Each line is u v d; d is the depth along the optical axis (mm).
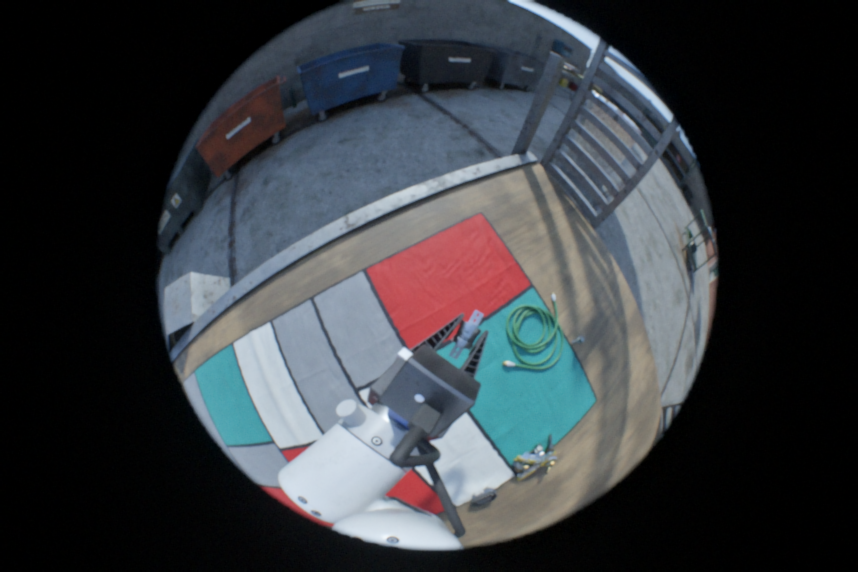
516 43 2104
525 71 1860
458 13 1321
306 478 73
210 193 1174
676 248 1594
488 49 1480
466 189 641
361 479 91
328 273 503
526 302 523
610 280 580
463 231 581
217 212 1100
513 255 570
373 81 1402
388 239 552
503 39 1992
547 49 2252
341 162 1335
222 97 727
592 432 379
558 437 382
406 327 475
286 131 1512
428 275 526
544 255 582
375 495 88
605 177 523
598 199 592
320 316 461
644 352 486
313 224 1131
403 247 548
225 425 249
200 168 950
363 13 924
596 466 310
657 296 1212
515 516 248
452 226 584
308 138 1450
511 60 1617
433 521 58
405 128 1537
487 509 277
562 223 638
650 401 397
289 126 1550
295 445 313
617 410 403
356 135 1469
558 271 568
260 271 467
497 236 587
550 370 460
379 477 100
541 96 492
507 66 1715
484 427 398
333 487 75
